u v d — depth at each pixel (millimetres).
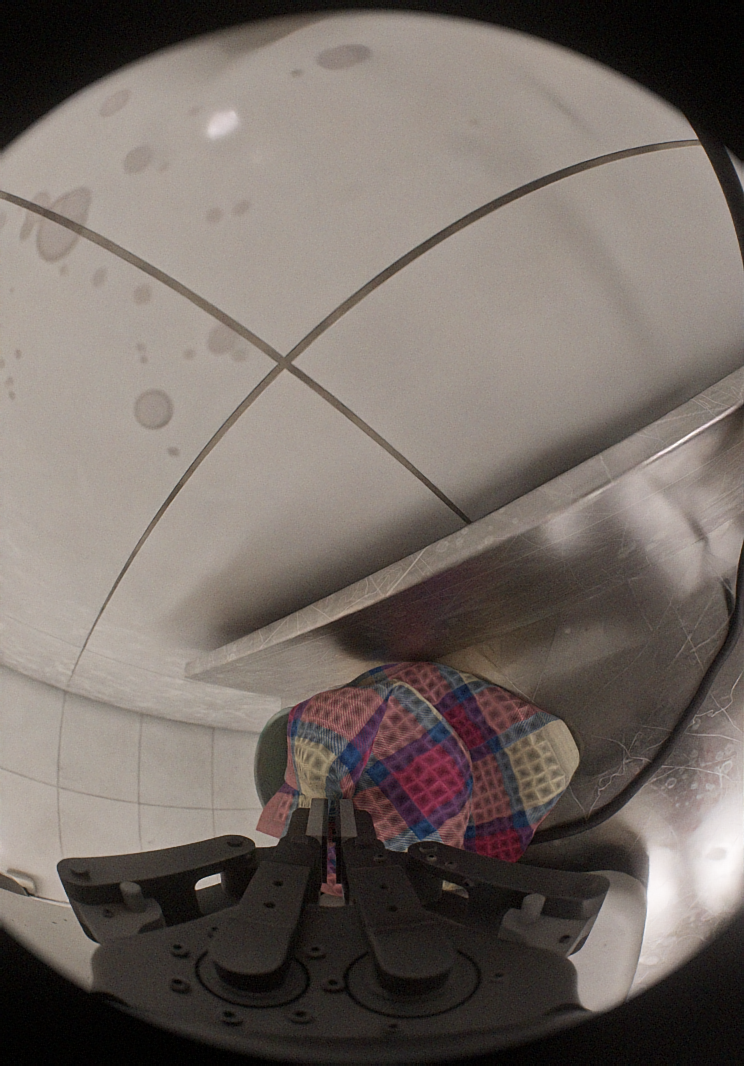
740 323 54
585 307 69
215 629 232
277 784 187
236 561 161
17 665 457
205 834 708
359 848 71
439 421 105
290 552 158
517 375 91
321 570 173
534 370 89
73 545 140
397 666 210
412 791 130
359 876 52
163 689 437
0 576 160
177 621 219
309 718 153
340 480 124
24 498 107
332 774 120
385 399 97
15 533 125
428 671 195
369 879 50
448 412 102
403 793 129
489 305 73
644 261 52
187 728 885
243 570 168
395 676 203
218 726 915
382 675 208
